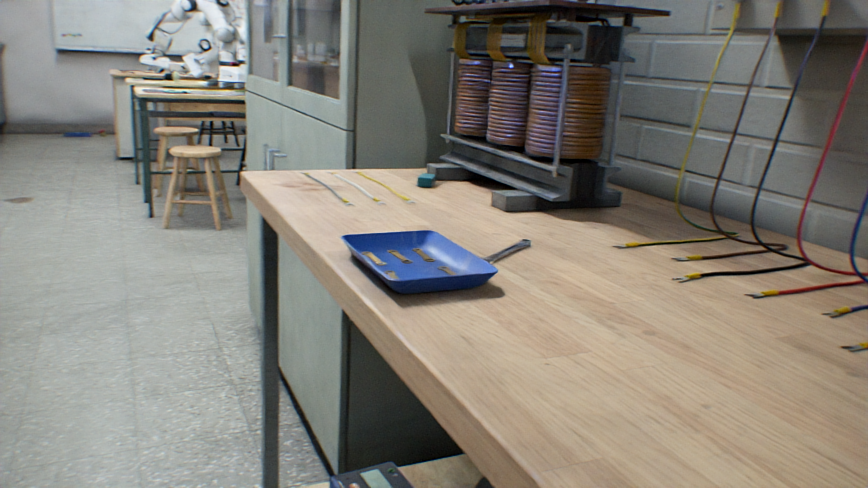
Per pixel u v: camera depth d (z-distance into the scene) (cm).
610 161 107.3
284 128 197.1
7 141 684.2
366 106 145.5
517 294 69.8
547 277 75.8
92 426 198.4
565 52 98.9
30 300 287.6
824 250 94.4
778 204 103.3
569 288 72.6
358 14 140.5
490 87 118.6
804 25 83.6
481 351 55.9
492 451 44.1
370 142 147.9
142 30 757.8
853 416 48.8
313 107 167.6
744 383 52.9
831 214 95.8
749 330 63.8
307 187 116.1
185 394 219.1
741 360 57.1
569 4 94.7
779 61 101.8
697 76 116.2
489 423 45.1
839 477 41.3
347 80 142.6
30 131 741.1
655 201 121.4
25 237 373.8
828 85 95.1
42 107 740.5
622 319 64.7
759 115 105.5
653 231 99.5
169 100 536.3
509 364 53.8
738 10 91.5
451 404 49.3
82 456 184.1
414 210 103.9
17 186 492.8
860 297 75.2
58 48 723.3
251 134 244.6
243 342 259.4
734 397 50.6
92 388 219.5
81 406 208.6
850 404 50.5
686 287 75.1
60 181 517.2
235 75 511.8
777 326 65.2
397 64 145.8
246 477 179.3
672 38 120.8
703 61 114.8
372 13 140.9
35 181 512.3
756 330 63.9
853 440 45.6
